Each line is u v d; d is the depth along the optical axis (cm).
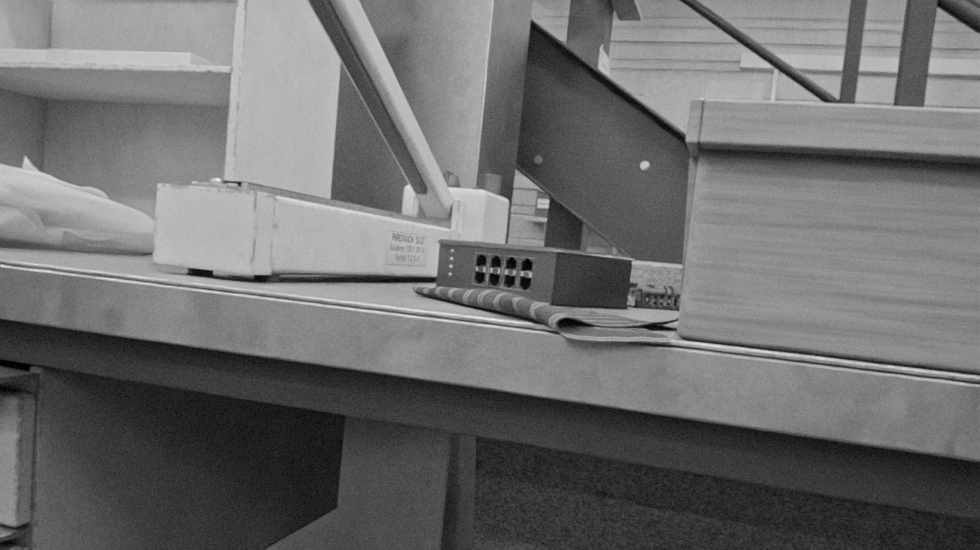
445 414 52.4
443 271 74.3
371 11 129.3
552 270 64.8
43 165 121.9
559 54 154.4
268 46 91.9
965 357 39.1
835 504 116.3
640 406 43.3
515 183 520.5
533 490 130.9
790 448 46.3
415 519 131.8
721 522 122.4
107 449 70.6
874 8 454.5
